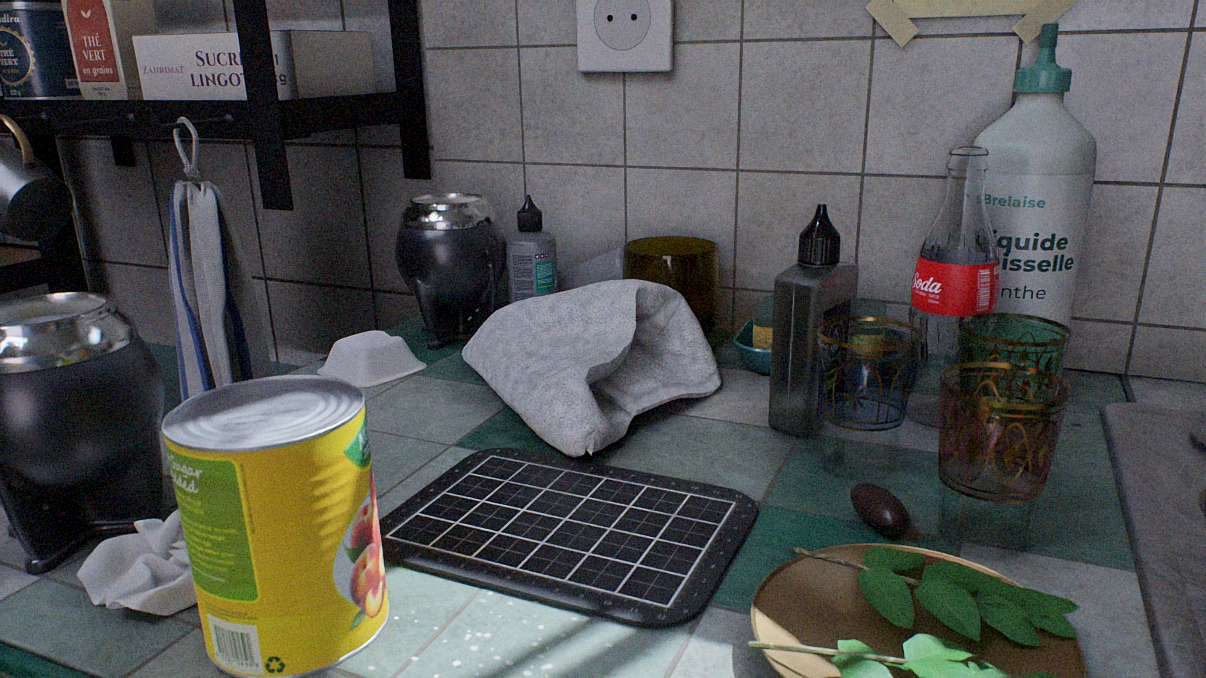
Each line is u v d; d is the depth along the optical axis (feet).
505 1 2.474
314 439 1.062
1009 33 2.000
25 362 1.280
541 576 1.333
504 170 2.643
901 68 2.113
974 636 1.130
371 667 1.156
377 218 2.941
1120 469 1.630
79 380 1.316
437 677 1.135
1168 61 1.895
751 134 2.308
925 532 1.452
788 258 2.371
